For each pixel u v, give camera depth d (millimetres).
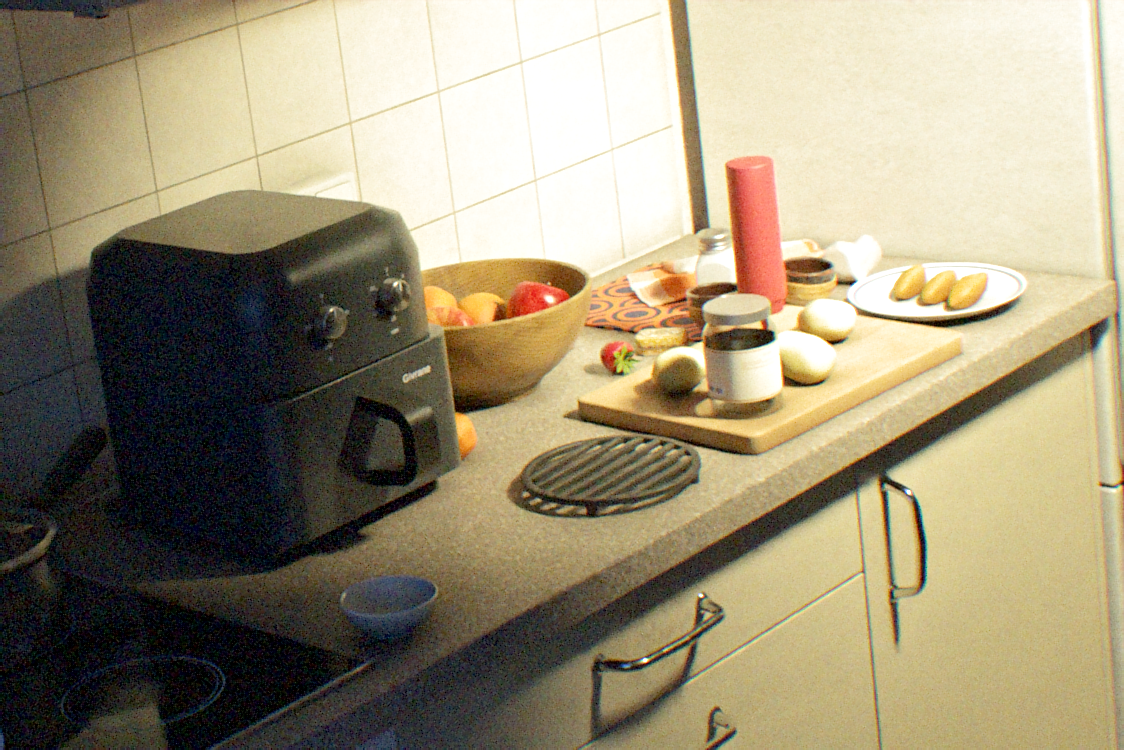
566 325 2772
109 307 2534
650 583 2451
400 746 2235
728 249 2995
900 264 3105
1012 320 2842
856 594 2690
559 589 2312
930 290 2906
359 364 2469
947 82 3019
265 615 2356
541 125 3160
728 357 2587
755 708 2587
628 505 2483
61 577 2373
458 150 3063
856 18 3089
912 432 2733
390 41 2968
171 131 2755
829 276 2972
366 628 2245
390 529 2516
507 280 2965
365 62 2943
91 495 2727
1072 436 2960
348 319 2453
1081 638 3018
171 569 2501
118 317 2527
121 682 2247
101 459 2732
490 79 3089
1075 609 3002
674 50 3337
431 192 3038
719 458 2568
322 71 2899
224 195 2664
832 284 2980
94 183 2690
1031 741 2962
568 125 3194
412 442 2430
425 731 2254
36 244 2645
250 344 2408
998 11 2941
